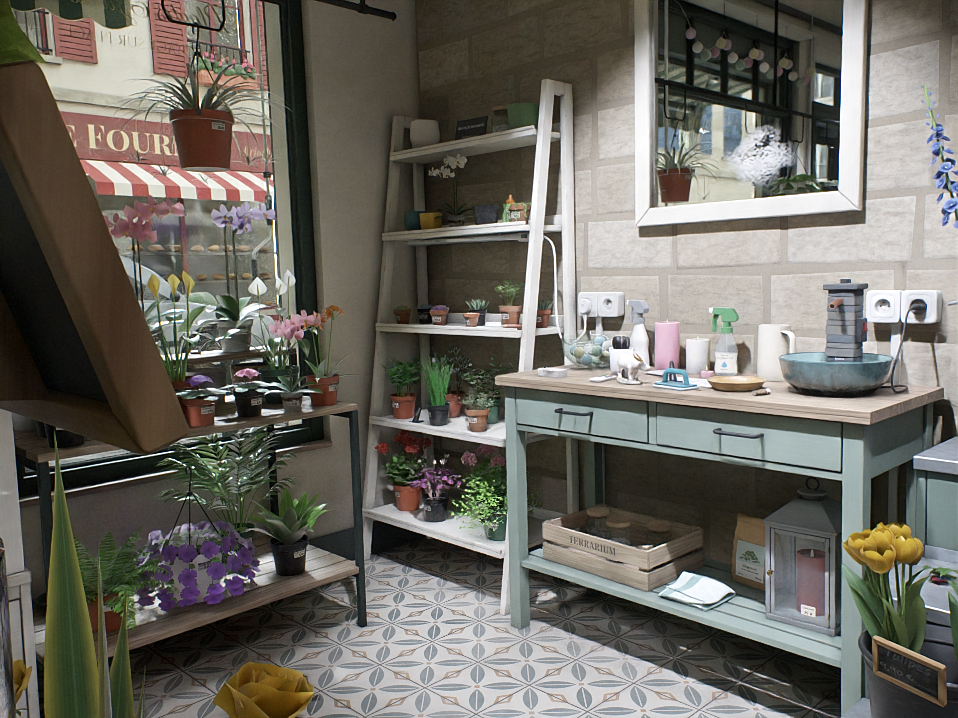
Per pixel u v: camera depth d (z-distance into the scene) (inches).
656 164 103.83
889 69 84.70
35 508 98.63
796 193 91.67
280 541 102.62
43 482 78.59
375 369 130.02
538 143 108.32
